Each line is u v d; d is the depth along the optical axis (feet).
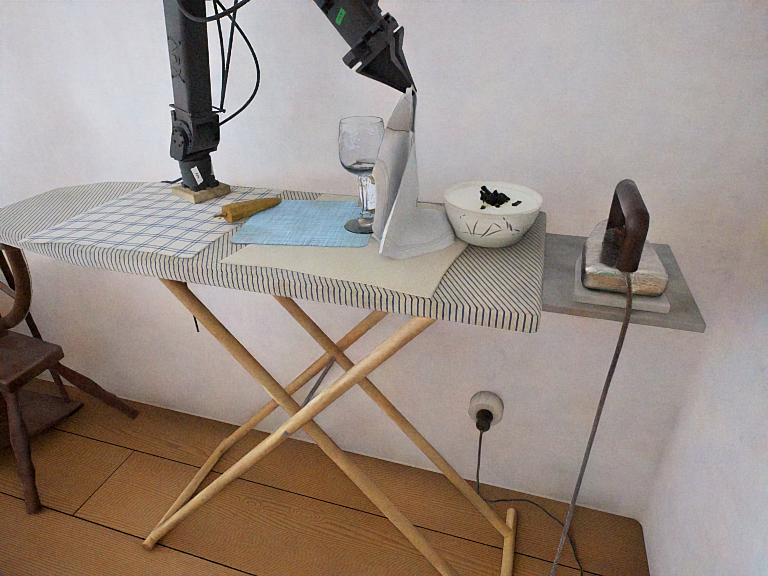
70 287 4.904
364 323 3.393
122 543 4.056
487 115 2.916
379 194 2.352
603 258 2.038
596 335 3.413
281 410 4.858
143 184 3.438
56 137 4.000
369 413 4.496
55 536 4.124
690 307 1.995
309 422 2.982
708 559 2.809
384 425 4.515
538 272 2.165
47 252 2.590
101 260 2.444
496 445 4.215
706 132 2.625
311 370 3.807
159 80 3.460
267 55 3.138
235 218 2.719
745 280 2.829
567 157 2.897
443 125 3.022
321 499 4.383
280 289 2.183
